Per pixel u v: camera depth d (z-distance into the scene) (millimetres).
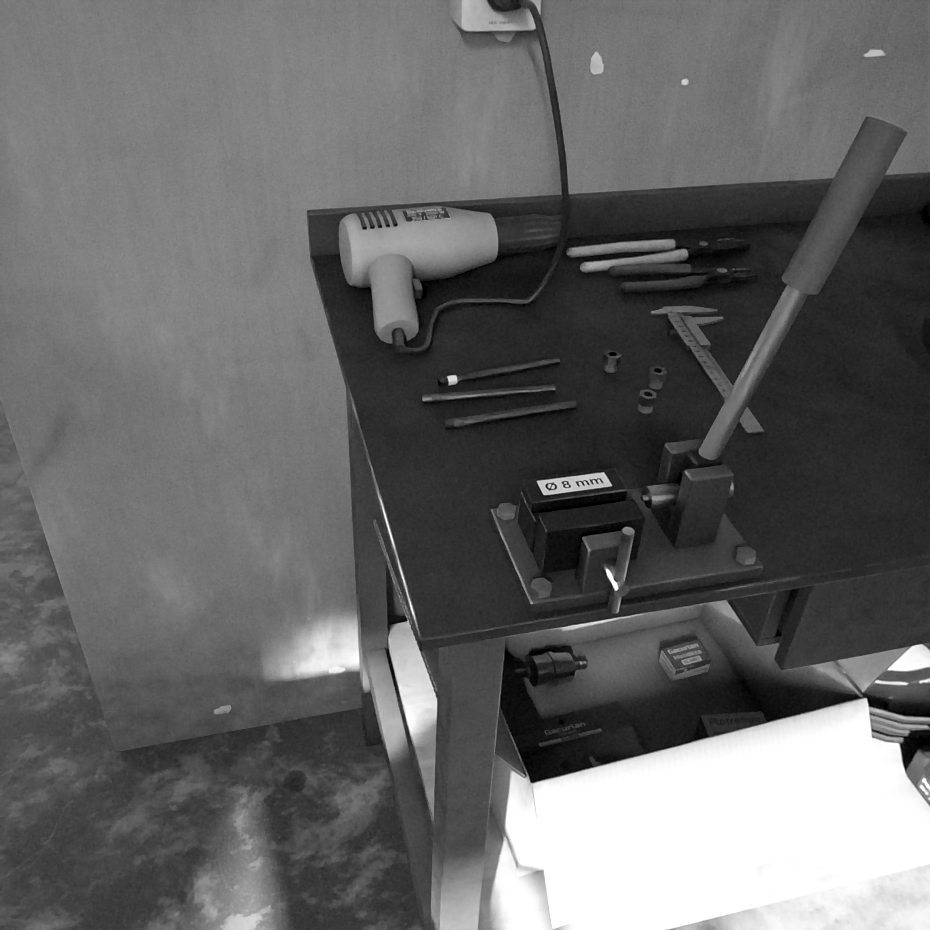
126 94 909
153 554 1267
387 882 1337
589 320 938
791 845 1047
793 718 1043
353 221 929
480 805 780
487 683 680
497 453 750
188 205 990
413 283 921
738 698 1302
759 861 1037
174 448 1171
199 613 1355
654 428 787
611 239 1103
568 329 921
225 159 970
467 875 847
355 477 1171
